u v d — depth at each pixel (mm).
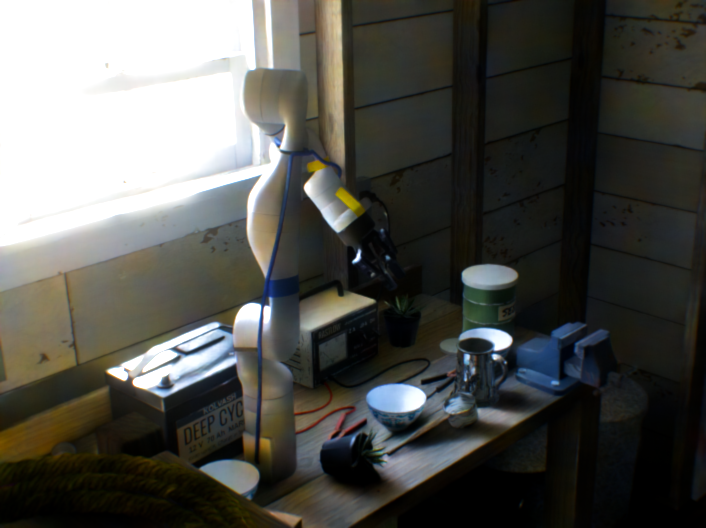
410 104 2682
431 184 2821
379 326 2540
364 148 2598
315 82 2424
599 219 3292
